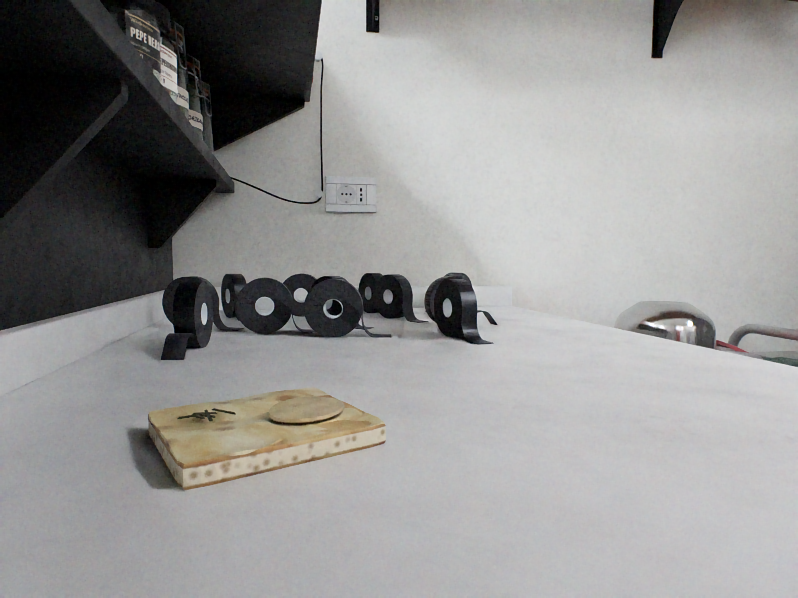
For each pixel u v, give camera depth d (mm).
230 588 177
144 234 906
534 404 404
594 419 367
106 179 721
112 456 295
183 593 175
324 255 1186
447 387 456
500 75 1235
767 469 280
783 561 195
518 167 1262
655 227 1348
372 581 181
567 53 1264
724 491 253
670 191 1348
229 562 192
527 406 398
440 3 1194
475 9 1211
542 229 1286
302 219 1170
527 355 610
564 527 219
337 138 1172
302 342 698
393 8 1174
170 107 529
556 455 299
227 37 815
